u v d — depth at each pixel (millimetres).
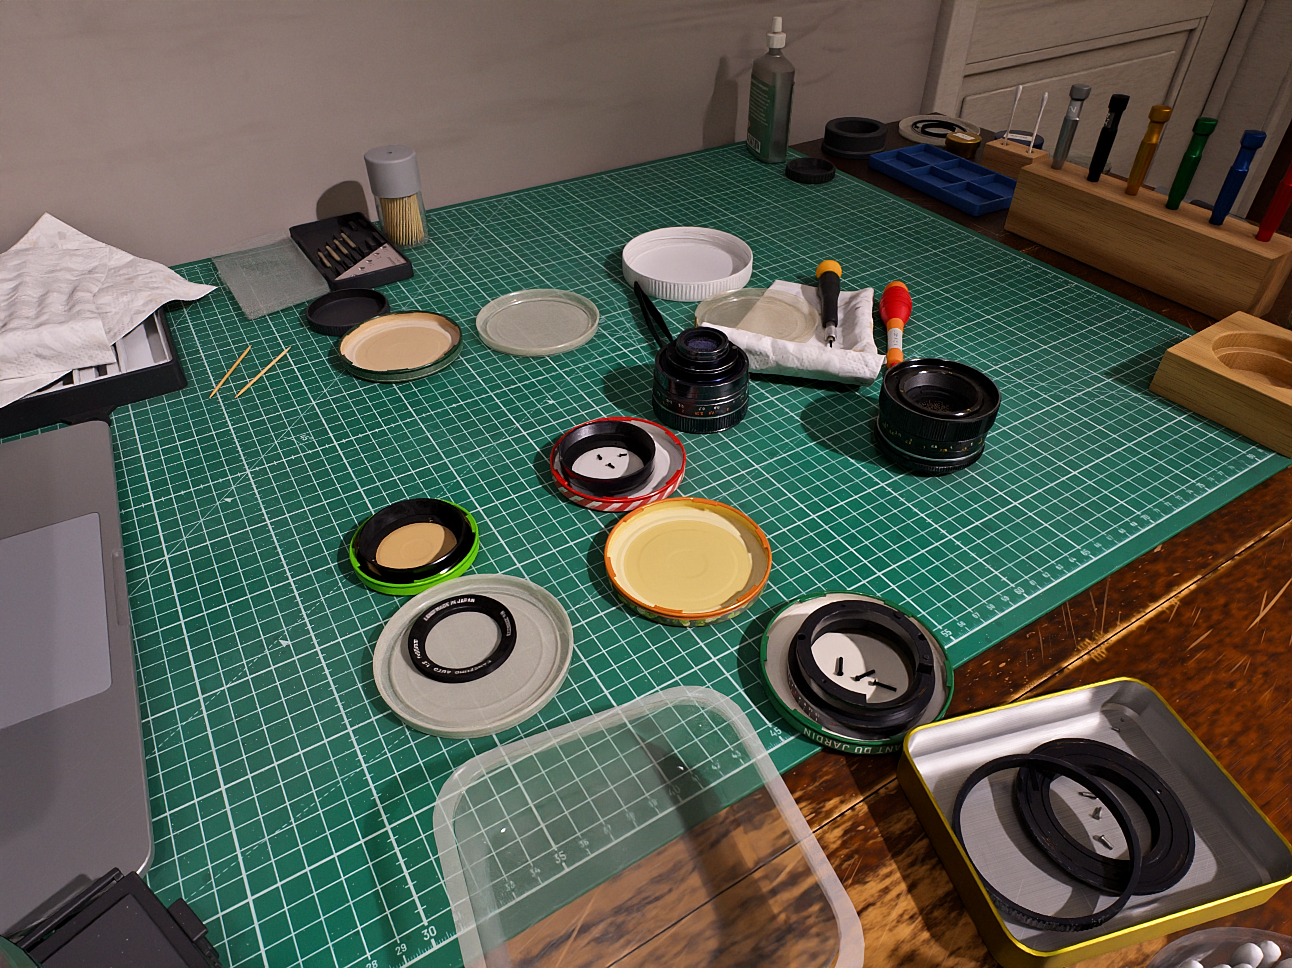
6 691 349
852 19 925
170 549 430
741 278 641
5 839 300
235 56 643
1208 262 605
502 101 771
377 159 658
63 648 367
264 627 391
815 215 757
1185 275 622
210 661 376
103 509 436
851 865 307
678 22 819
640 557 423
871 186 810
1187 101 1549
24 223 631
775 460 485
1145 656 380
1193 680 370
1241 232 599
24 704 344
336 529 442
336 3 659
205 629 390
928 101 1041
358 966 279
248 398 535
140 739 332
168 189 669
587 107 818
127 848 298
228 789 328
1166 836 306
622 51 805
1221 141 1591
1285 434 482
